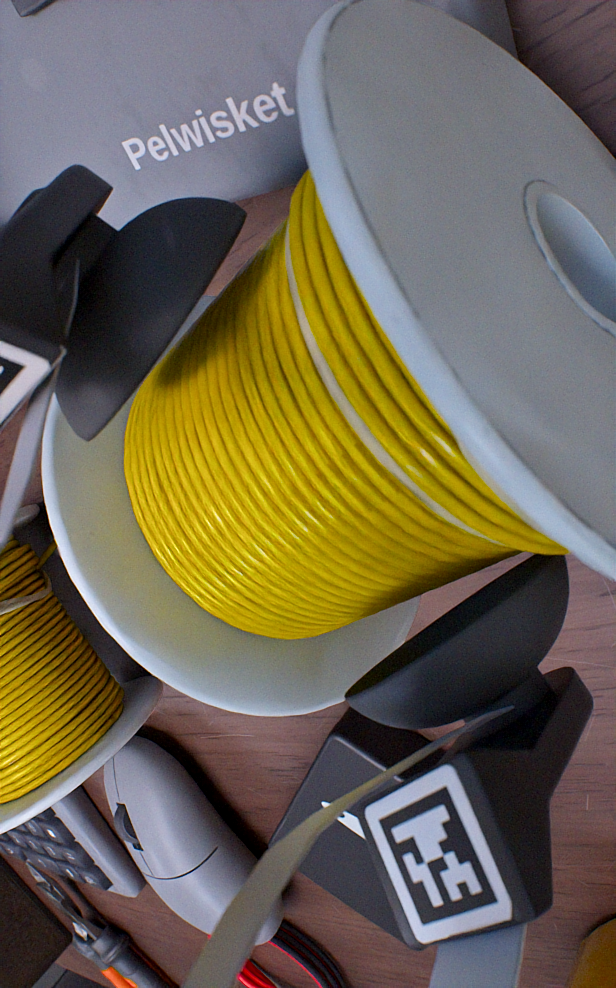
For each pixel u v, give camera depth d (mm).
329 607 117
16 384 75
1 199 178
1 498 286
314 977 315
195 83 135
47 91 149
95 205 90
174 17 126
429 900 82
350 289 78
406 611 158
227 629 130
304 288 83
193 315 153
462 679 95
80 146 157
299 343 89
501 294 73
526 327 74
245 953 55
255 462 100
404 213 67
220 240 90
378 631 151
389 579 107
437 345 62
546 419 69
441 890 81
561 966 243
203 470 108
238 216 96
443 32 95
